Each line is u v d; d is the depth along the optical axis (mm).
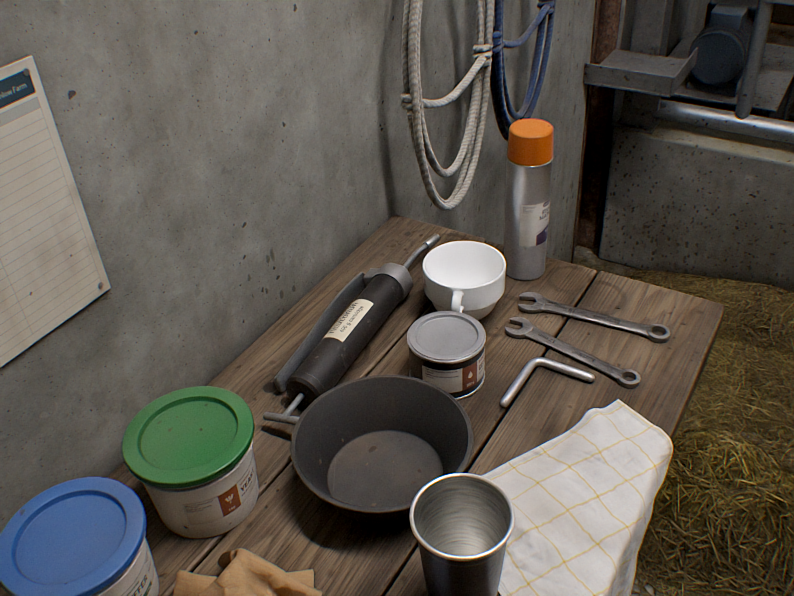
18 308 774
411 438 965
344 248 1294
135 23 803
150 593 789
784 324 2310
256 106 1005
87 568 719
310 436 913
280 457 958
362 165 1270
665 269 2606
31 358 809
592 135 2534
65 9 729
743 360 2277
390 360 1088
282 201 1111
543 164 1099
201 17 880
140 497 919
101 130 805
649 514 951
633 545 868
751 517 1692
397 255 1293
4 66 690
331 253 1264
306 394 997
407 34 1155
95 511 772
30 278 776
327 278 1252
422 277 1240
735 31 2442
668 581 1722
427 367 992
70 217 798
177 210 935
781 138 2211
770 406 2124
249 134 1009
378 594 803
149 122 858
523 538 826
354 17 1134
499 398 1018
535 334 1104
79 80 765
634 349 1079
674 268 2585
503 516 726
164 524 886
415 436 966
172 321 982
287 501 904
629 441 932
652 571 1734
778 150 2258
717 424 2089
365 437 970
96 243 842
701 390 2187
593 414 963
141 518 754
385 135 1306
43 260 784
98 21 764
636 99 2332
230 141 981
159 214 911
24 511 768
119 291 890
